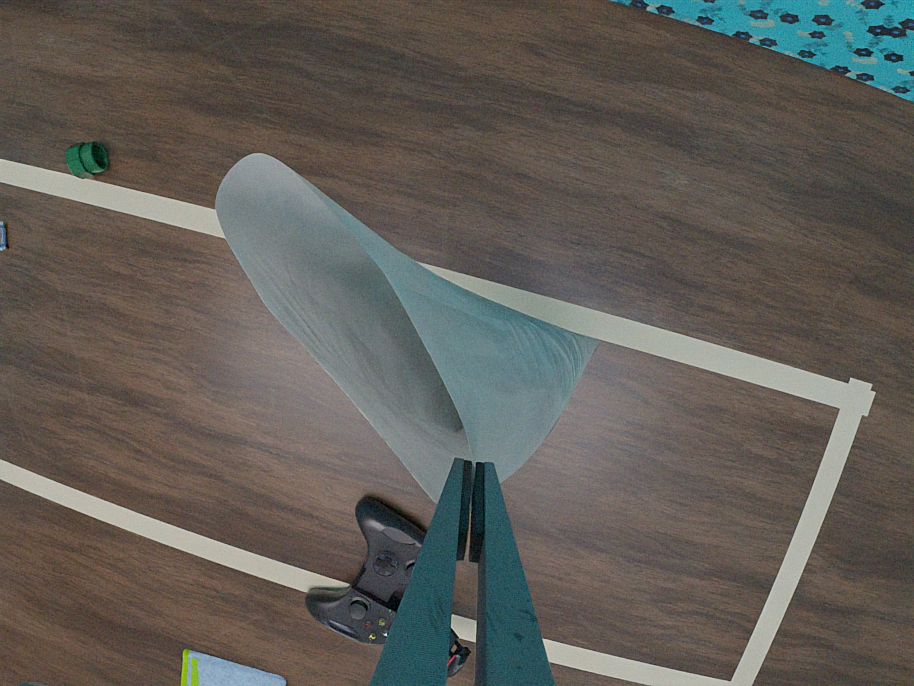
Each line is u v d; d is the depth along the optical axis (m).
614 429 0.572
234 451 0.612
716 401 0.560
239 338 0.597
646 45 0.525
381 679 0.061
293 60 0.557
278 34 0.555
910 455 0.547
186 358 0.605
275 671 0.642
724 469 0.567
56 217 0.600
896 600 0.566
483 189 0.556
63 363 0.620
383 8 0.543
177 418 0.614
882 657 0.575
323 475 0.606
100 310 0.608
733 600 0.582
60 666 0.676
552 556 0.594
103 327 0.610
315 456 0.604
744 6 0.460
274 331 0.592
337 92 0.557
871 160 0.517
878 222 0.524
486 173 0.554
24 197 0.601
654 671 0.600
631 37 0.526
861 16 0.411
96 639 0.663
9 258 0.612
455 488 0.115
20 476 0.644
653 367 0.562
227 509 0.622
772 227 0.535
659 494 0.576
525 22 0.533
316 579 0.622
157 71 0.571
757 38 0.504
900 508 0.554
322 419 0.599
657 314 0.555
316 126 0.563
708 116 0.528
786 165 0.526
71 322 0.613
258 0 0.553
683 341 0.556
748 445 0.562
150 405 0.615
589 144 0.542
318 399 0.596
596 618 0.598
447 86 0.547
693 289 0.549
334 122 0.561
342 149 0.564
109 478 0.632
